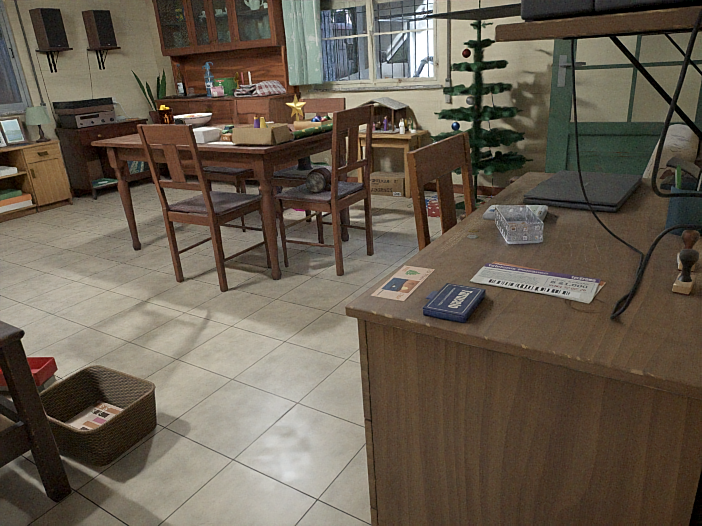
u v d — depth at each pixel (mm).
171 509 1487
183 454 1696
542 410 797
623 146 3176
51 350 2406
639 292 895
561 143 3336
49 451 1489
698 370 677
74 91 5301
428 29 4249
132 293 2966
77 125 4985
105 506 1514
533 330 799
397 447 995
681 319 801
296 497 1498
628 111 3094
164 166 6332
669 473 723
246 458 1660
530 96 3976
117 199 5225
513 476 870
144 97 5970
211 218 2735
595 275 971
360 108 2827
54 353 2378
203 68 5629
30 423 1432
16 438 1431
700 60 2841
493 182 4362
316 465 1611
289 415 1847
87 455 1645
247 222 4152
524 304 882
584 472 795
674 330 772
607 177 1550
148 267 3344
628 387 713
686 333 762
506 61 3656
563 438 794
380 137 4394
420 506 1017
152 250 3658
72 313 2768
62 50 4965
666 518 748
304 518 1427
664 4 614
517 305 880
